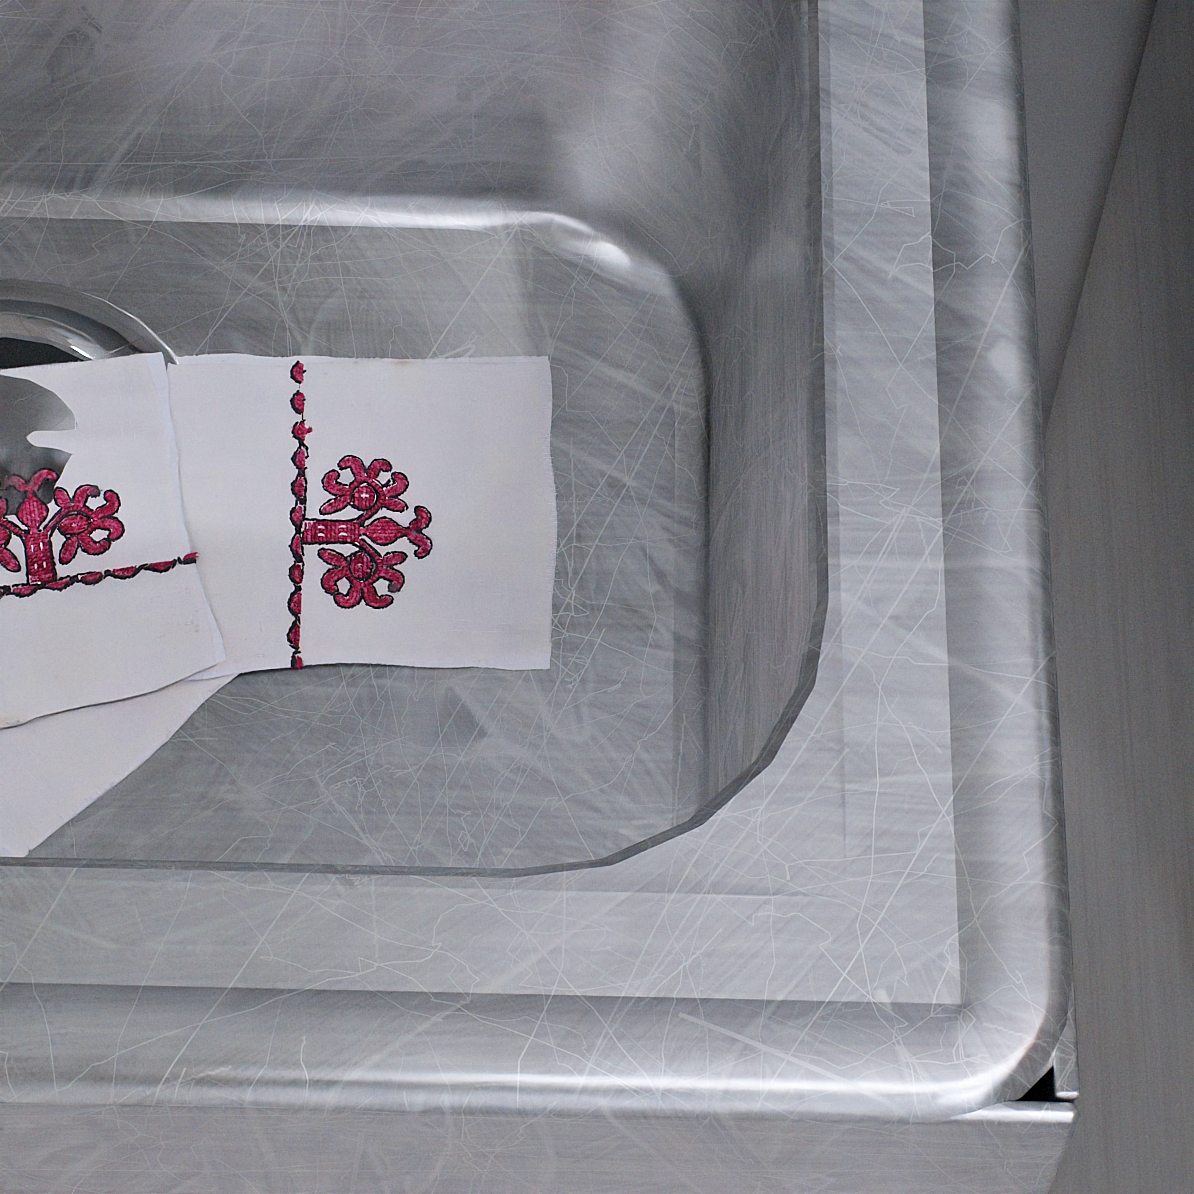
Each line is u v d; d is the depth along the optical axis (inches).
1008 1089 19.87
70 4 26.84
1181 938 29.61
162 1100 19.70
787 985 20.13
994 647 21.26
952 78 23.54
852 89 23.53
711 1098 19.73
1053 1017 20.05
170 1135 20.16
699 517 27.16
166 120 27.94
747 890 20.43
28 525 26.91
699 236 27.49
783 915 20.36
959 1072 19.82
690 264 27.83
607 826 25.88
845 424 22.13
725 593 25.70
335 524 27.10
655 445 27.63
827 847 20.60
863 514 21.79
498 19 26.94
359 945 20.17
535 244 28.60
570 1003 20.01
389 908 20.29
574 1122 19.89
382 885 20.37
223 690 26.36
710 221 27.20
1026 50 34.10
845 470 21.96
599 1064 19.77
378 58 27.32
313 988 20.02
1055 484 38.09
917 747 20.96
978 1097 19.80
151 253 28.42
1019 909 20.36
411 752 26.15
